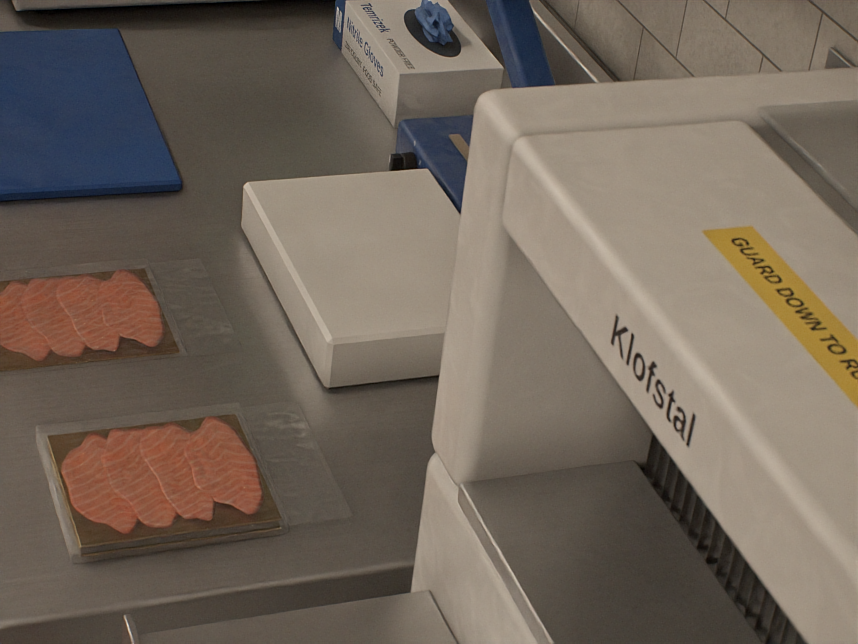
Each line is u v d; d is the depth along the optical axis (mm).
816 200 1034
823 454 835
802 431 848
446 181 1873
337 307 1655
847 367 896
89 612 1380
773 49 1718
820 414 861
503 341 1146
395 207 1813
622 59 2005
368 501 1519
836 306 942
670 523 1184
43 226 1816
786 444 839
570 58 2038
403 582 1469
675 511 1206
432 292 1692
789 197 1033
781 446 837
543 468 1215
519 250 1112
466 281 1148
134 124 1980
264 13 2277
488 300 1129
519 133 1071
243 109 2063
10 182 1853
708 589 1135
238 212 1878
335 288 1681
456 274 1163
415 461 1569
